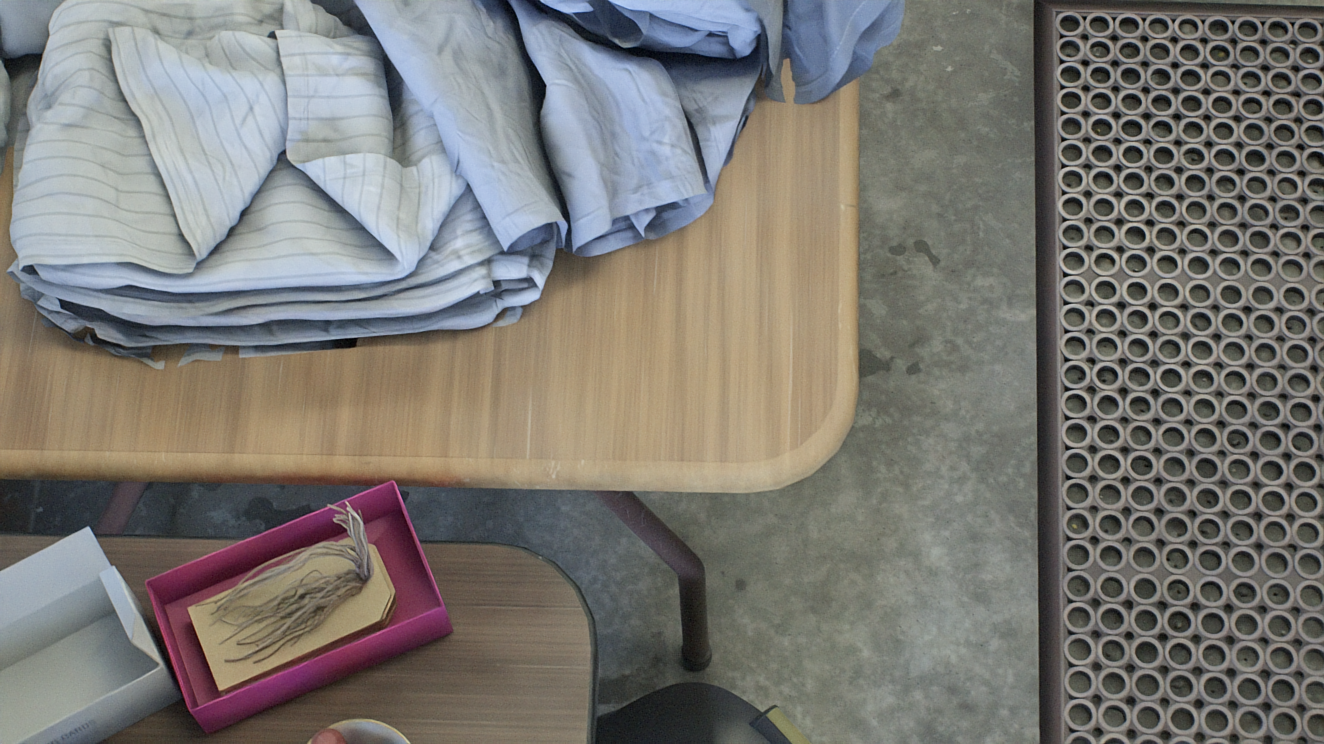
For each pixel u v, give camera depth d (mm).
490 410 1512
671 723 1964
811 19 1575
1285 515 2270
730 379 1514
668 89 1521
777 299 1536
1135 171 2431
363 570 1453
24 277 1499
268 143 1503
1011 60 2507
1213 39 2495
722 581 2275
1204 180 2425
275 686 1438
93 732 1444
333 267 1480
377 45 1534
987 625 2244
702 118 1550
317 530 1490
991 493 2301
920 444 2326
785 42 1616
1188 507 2276
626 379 1517
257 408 1520
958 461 2316
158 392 1527
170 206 1501
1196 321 2369
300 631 1457
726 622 2257
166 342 1527
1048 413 2326
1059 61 2493
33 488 2347
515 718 1456
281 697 1458
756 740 1957
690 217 1558
